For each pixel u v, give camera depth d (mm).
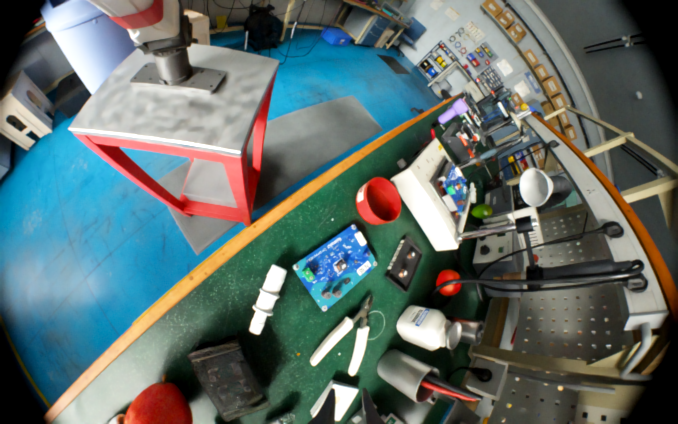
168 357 108
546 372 150
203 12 874
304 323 194
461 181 333
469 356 326
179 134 197
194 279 153
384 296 256
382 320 242
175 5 81
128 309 457
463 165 440
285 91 1249
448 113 442
